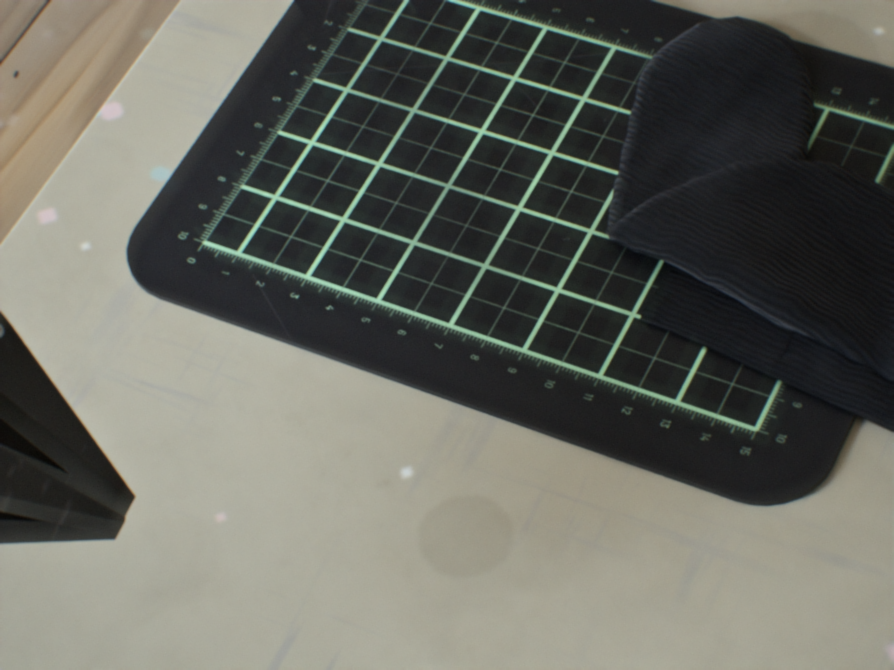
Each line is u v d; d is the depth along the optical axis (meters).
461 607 0.668
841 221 0.722
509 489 0.691
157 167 0.779
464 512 0.687
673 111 0.763
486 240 0.744
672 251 0.718
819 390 0.695
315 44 0.802
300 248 0.749
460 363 0.716
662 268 0.731
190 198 0.766
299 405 0.716
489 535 0.682
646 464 0.688
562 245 0.740
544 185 0.755
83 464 0.586
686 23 0.792
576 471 0.692
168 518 0.696
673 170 0.749
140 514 0.698
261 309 0.736
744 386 0.701
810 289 0.705
